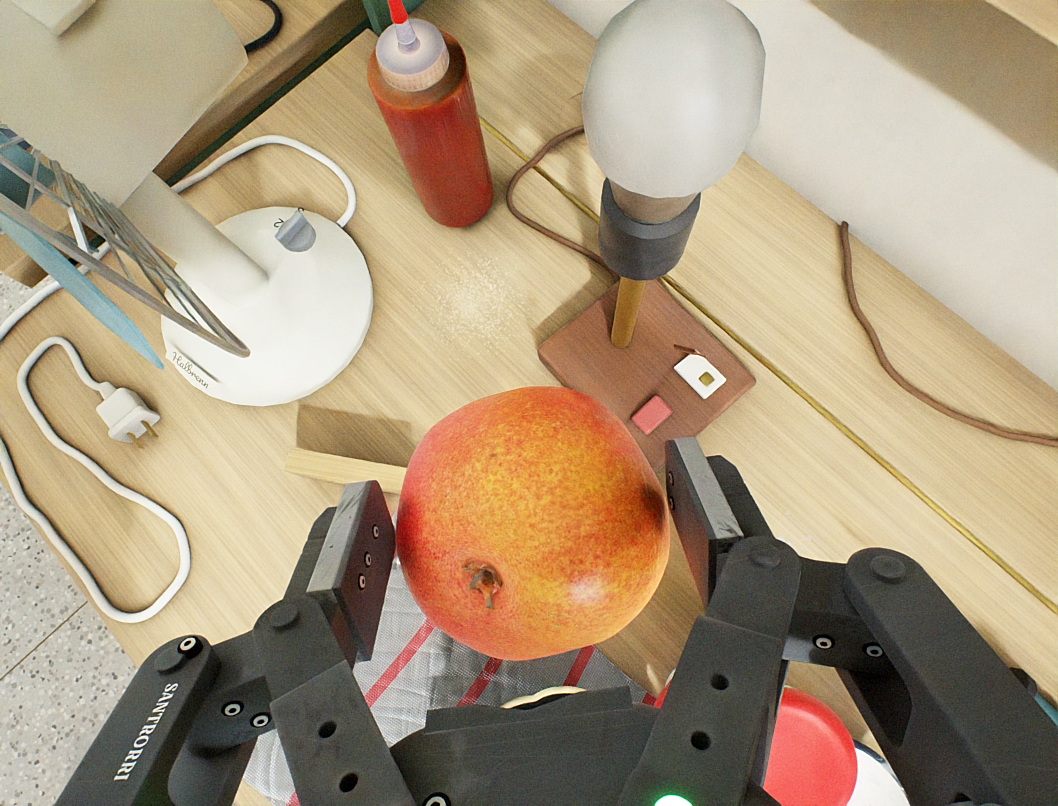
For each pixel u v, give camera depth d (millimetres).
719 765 75
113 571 438
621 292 350
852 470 424
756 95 187
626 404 422
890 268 458
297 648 105
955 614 94
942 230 402
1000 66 305
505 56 524
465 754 87
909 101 354
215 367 444
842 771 247
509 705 342
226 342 271
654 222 251
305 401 460
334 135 515
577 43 523
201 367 448
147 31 258
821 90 393
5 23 242
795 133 435
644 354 430
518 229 484
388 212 494
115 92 258
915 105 353
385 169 504
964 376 435
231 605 427
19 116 242
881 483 421
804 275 460
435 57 345
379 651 413
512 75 519
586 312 440
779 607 100
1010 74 304
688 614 408
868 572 103
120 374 474
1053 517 409
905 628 93
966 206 376
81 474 457
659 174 199
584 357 432
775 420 436
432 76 349
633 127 188
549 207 487
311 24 544
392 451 447
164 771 93
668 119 182
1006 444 422
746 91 183
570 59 519
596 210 484
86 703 1261
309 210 499
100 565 440
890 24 330
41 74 243
